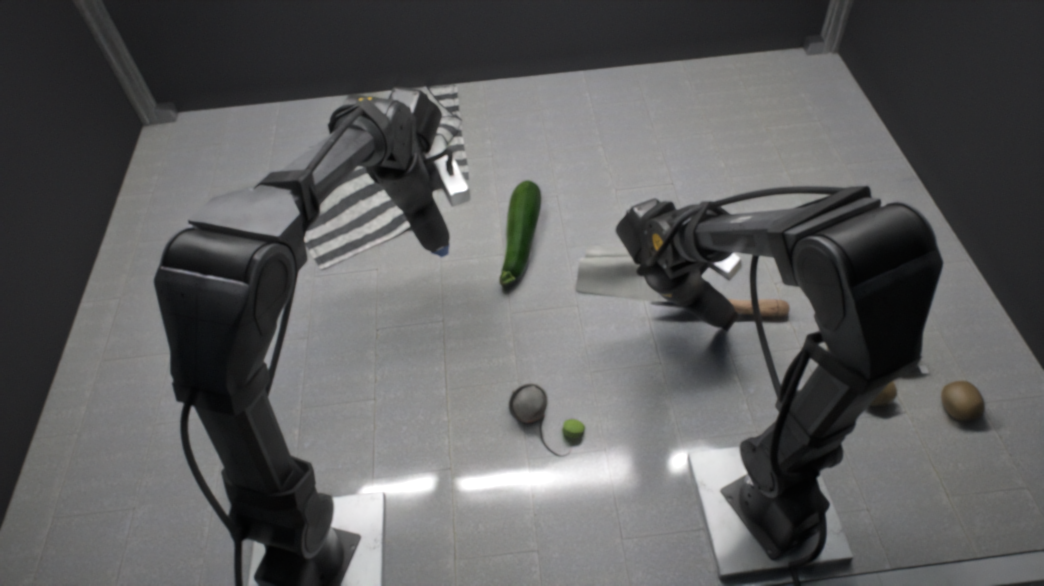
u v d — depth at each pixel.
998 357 0.988
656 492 0.889
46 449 0.961
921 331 0.557
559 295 1.086
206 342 0.564
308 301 1.099
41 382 1.002
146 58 1.311
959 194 1.105
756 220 0.637
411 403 0.981
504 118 1.350
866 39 1.320
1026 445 0.907
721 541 0.835
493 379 0.999
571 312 1.065
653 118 1.332
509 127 1.333
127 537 0.882
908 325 0.548
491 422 0.958
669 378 0.989
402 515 0.885
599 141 1.299
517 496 0.893
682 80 1.399
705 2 1.350
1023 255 0.984
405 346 1.040
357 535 0.853
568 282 1.100
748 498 0.825
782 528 0.793
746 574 0.818
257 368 0.602
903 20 1.199
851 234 0.527
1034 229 0.958
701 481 0.880
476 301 1.085
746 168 1.239
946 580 0.815
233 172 1.288
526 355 1.022
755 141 1.281
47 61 1.102
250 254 0.559
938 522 0.852
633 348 1.021
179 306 0.563
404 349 1.037
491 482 0.906
